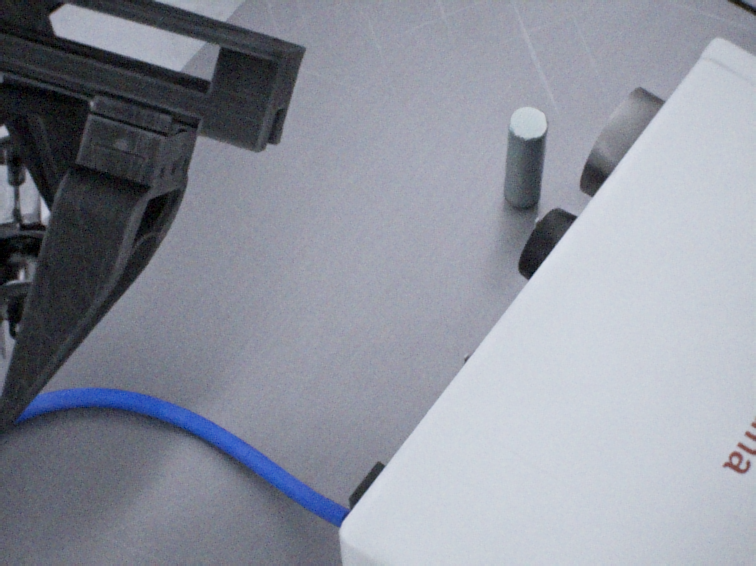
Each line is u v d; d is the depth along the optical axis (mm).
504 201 803
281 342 773
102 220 430
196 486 744
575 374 654
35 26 508
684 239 678
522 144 757
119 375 767
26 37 442
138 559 730
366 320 777
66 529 736
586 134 818
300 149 817
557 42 842
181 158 458
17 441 754
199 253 794
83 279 438
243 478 745
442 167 812
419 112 825
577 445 641
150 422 757
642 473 636
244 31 453
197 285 786
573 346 659
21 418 753
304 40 845
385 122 823
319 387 763
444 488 635
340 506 703
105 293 440
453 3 853
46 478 746
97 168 435
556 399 649
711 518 628
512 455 640
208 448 752
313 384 764
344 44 843
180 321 779
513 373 654
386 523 629
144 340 775
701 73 712
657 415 646
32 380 455
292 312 780
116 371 768
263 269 790
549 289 670
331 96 830
